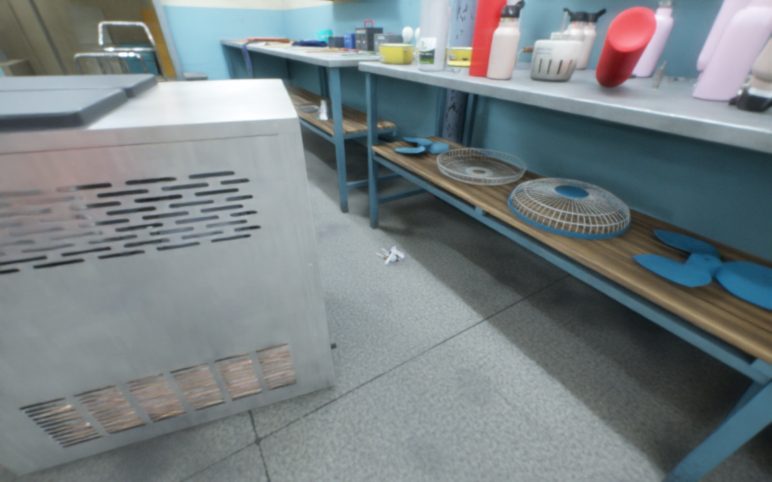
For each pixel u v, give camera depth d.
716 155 1.049
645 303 0.719
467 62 1.247
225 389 0.837
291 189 0.614
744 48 0.618
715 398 0.986
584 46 1.160
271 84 0.869
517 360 1.091
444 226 1.835
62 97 0.554
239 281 0.682
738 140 0.500
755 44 0.611
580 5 1.251
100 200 0.522
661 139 1.158
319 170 2.540
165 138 0.506
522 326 1.218
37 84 0.673
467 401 0.968
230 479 0.794
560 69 0.871
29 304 0.571
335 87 1.575
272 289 0.720
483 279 1.446
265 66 4.046
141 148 0.503
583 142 1.387
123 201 0.534
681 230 0.908
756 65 0.553
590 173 1.399
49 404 0.692
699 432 0.901
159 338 0.693
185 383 0.783
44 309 0.584
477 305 1.308
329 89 3.394
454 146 1.545
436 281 1.431
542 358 1.099
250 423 0.907
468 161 1.369
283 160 0.581
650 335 1.189
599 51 1.241
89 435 0.799
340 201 1.930
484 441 0.874
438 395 0.983
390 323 1.222
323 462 0.827
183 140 0.515
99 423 0.763
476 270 1.500
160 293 0.640
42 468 0.779
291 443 0.864
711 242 0.857
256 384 0.864
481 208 1.041
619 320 1.249
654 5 1.072
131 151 0.501
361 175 2.463
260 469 0.812
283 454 0.842
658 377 1.044
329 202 2.072
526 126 1.592
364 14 2.477
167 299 0.651
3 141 0.447
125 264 0.588
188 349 0.733
